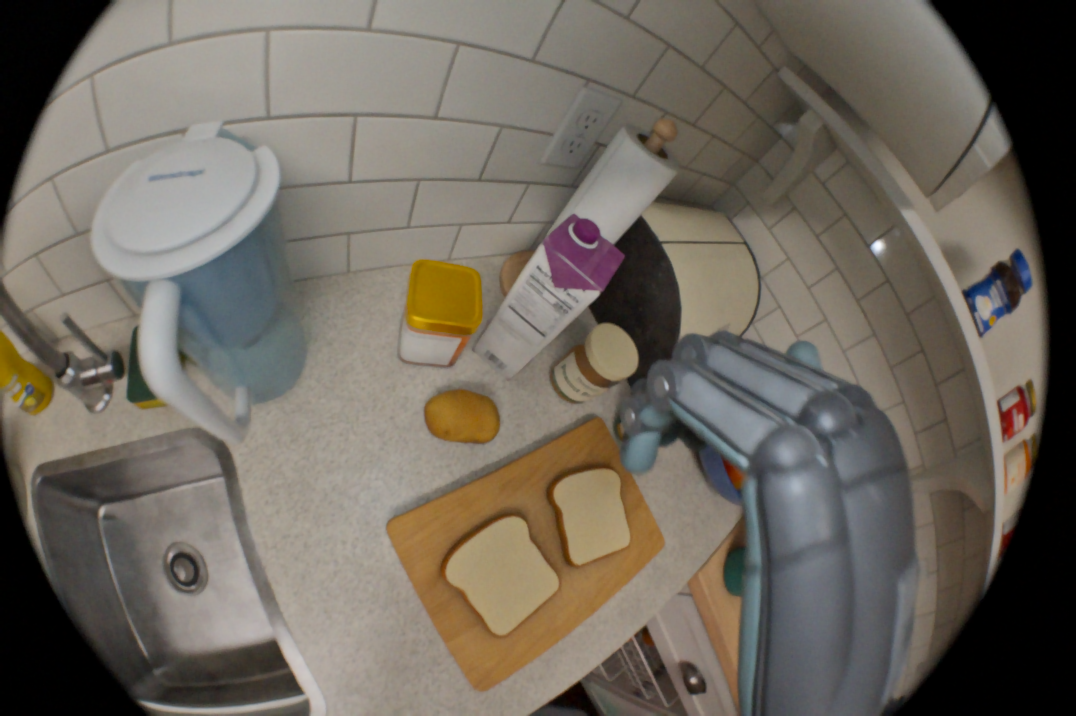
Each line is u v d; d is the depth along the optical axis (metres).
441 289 0.350
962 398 0.303
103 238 0.104
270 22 0.141
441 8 0.192
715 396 0.084
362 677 0.227
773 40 0.292
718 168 0.571
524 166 0.400
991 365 0.242
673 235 0.485
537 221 0.523
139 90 0.112
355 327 0.408
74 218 0.135
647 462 0.121
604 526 0.381
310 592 0.253
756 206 0.631
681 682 0.489
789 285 0.609
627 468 0.125
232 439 0.210
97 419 0.205
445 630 0.271
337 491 0.315
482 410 0.373
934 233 0.327
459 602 0.291
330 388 0.361
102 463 0.191
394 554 0.308
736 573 0.425
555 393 0.486
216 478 0.367
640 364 0.522
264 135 0.218
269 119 0.209
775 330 0.656
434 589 0.289
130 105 0.115
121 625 0.154
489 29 0.223
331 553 0.282
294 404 0.335
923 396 0.383
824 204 0.504
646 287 0.483
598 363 0.396
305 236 0.343
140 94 0.116
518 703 0.264
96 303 0.217
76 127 0.083
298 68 0.185
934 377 0.360
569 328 0.556
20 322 0.079
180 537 0.301
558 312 0.330
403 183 0.346
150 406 0.245
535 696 0.274
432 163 0.339
